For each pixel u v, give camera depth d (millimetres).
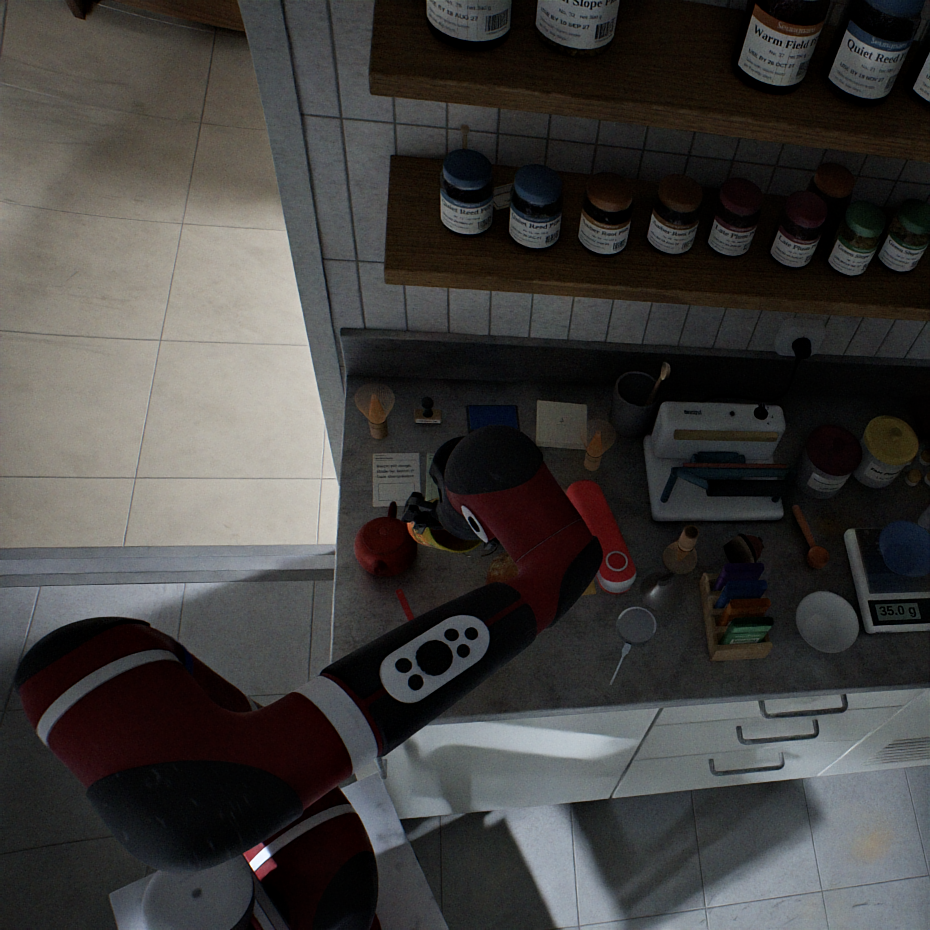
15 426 2294
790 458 1829
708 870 2255
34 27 2915
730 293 1324
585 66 1030
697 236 1360
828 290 1383
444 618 855
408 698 800
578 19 985
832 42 1190
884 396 1977
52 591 2131
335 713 759
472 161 1170
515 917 2083
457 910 2056
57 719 685
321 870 1011
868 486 1846
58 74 2856
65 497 2242
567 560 948
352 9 1085
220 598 2235
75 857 1901
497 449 939
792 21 1022
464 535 1108
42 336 2428
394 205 1228
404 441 1608
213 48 3095
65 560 2169
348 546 1488
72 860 1898
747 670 1580
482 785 1872
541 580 925
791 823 2369
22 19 2916
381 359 1615
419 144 1269
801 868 2321
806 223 1303
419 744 1563
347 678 780
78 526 2217
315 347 1577
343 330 1553
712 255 1350
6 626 2073
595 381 1768
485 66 985
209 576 2252
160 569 2222
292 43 1109
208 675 887
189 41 3077
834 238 1378
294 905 1000
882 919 2316
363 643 1421
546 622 930
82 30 2965
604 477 1687
